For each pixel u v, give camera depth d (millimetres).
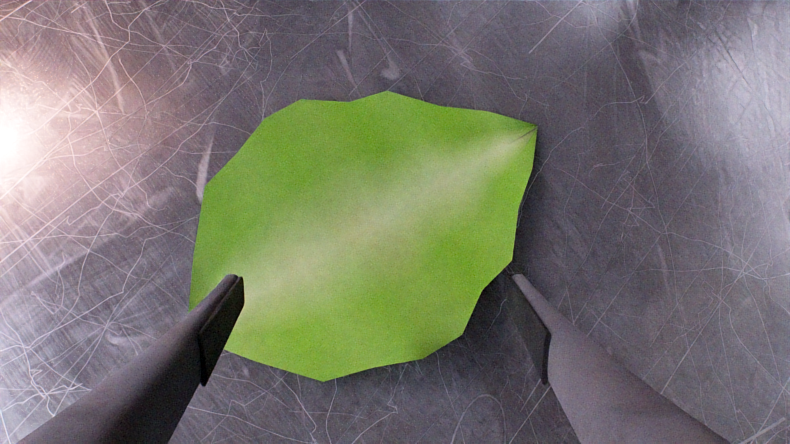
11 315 212
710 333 227
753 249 240
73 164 233
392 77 256
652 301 230
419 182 235
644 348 223
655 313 228
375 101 237
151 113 242
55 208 226
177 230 227
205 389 208
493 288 227
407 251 223
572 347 113
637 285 232
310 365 201
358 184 230
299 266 223
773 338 228
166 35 255
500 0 274
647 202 244
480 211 229
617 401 94
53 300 215
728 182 250
